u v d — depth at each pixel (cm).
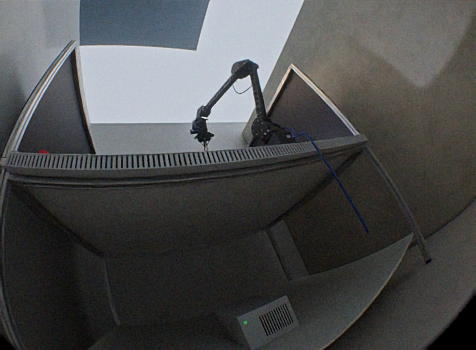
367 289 36.1
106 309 82.6
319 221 152.7
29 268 36.7
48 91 60.0
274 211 124.5
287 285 111.3
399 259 39.0
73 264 87.2
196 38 483.7
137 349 32.3
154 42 454.0
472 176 33.7
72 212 50.1
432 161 66.3
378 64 104.7
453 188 47.0
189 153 47.3
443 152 58.9
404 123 88.4
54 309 35.3
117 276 110.8
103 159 38.0
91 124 226.1
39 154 31.5
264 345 30.3
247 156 52.0
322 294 58.1
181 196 60.0
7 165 24.8
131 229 73.6
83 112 112.0
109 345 30.3
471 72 35.4
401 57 86.2
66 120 83.8
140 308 95.3
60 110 75.0
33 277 35.9
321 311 40.5
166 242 107.6
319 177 100.5
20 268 30.2
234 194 72.4
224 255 155.2
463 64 40.6
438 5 46.4
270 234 160.0
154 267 129.0
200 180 49.3
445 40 50.3
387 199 95.1
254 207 97.1
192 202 66.3
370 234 101.4
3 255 13.6
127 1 355.1
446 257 22.2
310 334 27.2
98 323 68.2
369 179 112.3
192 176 47.0
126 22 390.6
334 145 68.9
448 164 54.1
